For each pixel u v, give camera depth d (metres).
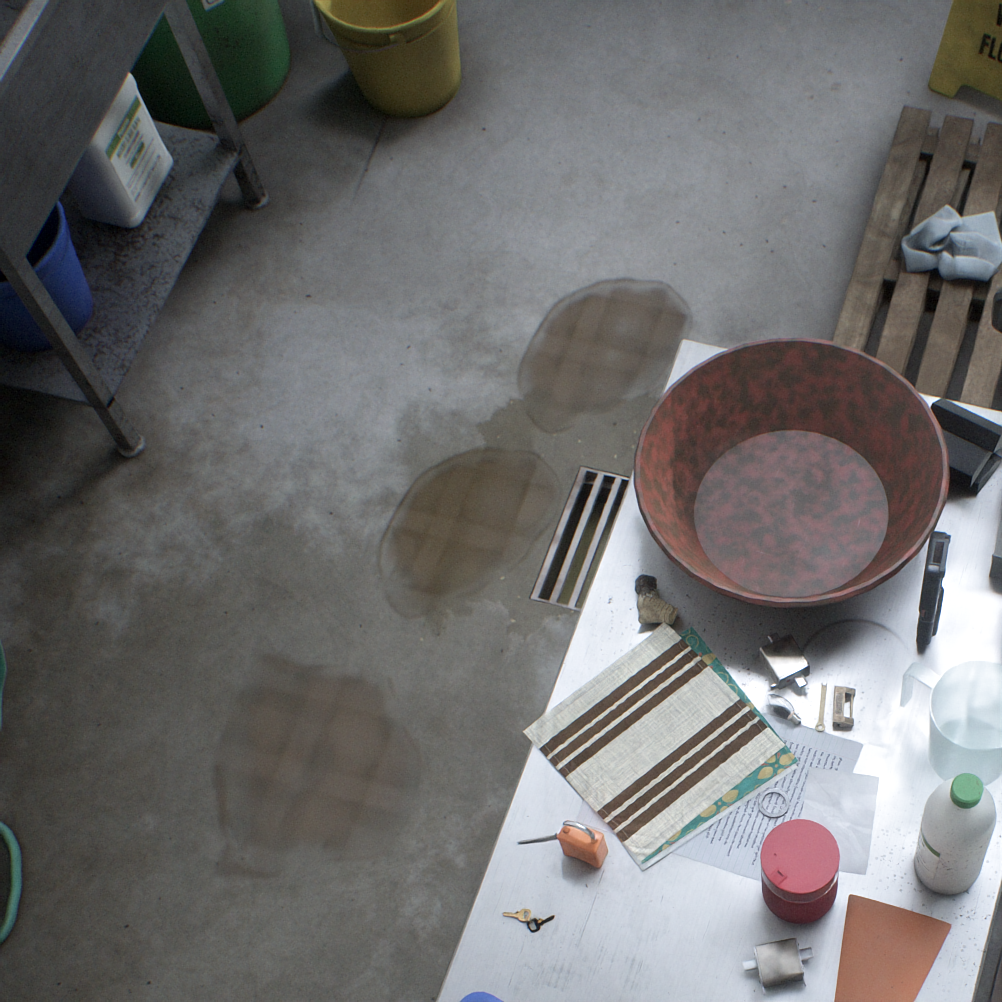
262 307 3.230
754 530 2.104
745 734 1.995
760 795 1.966
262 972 2.723
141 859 2.799
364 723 2.891
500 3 3.526
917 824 1.955
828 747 1.992
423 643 2.950
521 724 2.889
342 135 3.392
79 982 2.719
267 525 3.044
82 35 2.626
